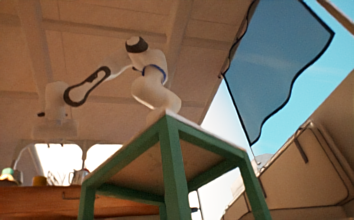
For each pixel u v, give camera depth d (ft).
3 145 9.618
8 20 6.017
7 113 8.399
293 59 4.846
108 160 2.661
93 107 8.754
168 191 1.800
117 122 9.539
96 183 2.755
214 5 6.553
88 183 2.803
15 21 6.058
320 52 4.381
